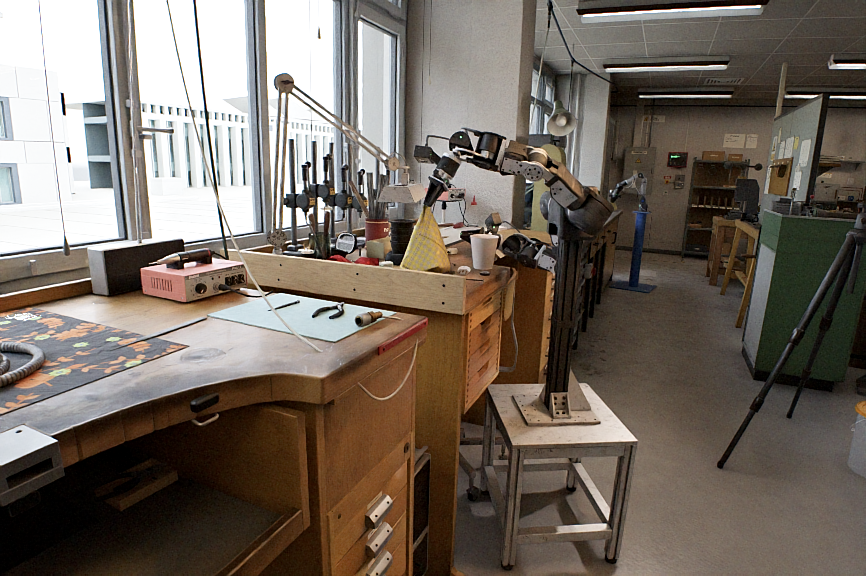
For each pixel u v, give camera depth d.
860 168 7.133
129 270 1.168
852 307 2.934
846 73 5.388
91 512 0.774
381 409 0.964
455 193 2.707
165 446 0.883
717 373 3.365
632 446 1.573
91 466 0.894
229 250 1.521
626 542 1.785
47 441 0.538
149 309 1.048
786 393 3.063
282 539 0.733
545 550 1.742
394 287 1.311
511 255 1.833
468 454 2.337
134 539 0.723
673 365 3.494
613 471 2.224
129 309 1.044
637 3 3.481
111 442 0.610
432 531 1.539
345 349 0.855
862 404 2.247
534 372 2.423
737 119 7.658
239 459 0.806
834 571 1.634
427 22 2.805
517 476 1.562
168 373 0.733
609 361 3.543
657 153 8.228
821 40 4.205
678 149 8.088
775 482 2.146
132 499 0.793
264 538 0.705
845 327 2.970
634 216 8.580
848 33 3.939
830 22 3.703
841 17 3.561
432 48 2.825
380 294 1.333
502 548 1.652
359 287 1.356
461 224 2.557
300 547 0.846
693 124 7.923
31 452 0.516
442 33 2.784
